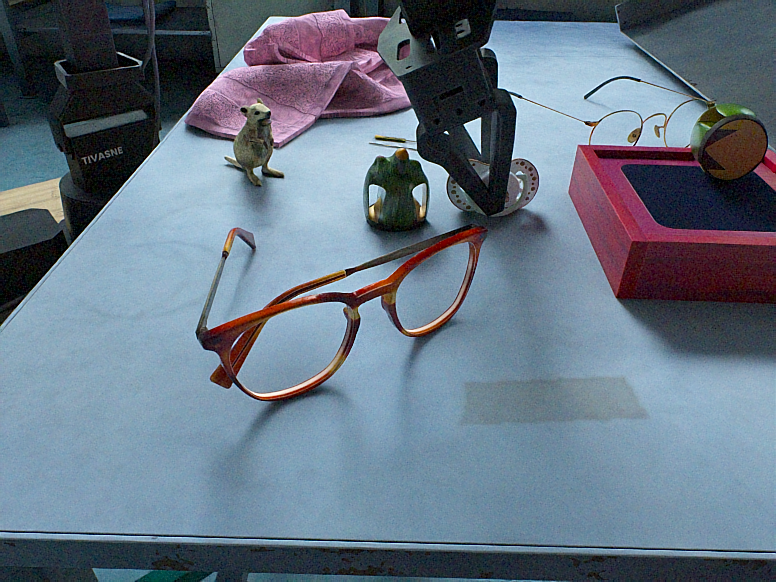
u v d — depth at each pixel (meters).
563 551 0.192
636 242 0.286
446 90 0.271
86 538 0.193
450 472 0.216
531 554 0.191
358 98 0.535
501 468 0.218
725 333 0.283
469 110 0.304
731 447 0.227
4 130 2.110
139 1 2.764
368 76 0.579
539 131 0.494
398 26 0.341
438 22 0.311
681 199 0.330
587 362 0.265
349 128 0.494
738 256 0.287
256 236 0.350
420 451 0.224
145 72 2.706
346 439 0.228
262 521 0.199
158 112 0.576
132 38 2.857
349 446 0.225
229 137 0.473
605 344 0.275
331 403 0.243
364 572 0.199
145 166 0.428
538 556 0.192
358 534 0.196
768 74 0.520
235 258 0.331
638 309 0.297
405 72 0.269
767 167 0.367
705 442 0.229
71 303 0.295
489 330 0.282
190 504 0.204
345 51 0.604
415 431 0.231
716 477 0.216
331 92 0.511
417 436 0.229
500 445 0.226
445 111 0.305
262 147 0.396
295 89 0.510
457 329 0.283
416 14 0.309
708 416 0.240
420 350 0.270
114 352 0.266
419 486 0.211
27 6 2.498
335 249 0.340
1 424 0.232
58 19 0.552
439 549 0.192
